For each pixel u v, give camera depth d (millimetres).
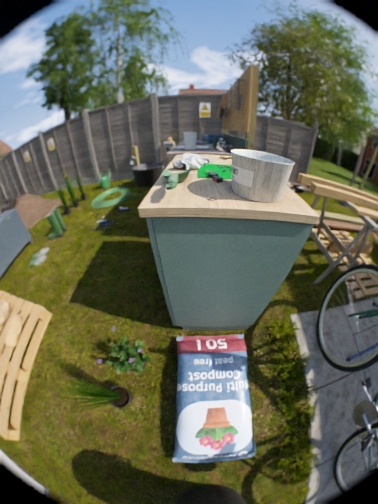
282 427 471
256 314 808
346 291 1119
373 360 353
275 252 491
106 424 495
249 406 545
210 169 656
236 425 463
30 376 569
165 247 494
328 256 1109
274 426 489
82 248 1606
